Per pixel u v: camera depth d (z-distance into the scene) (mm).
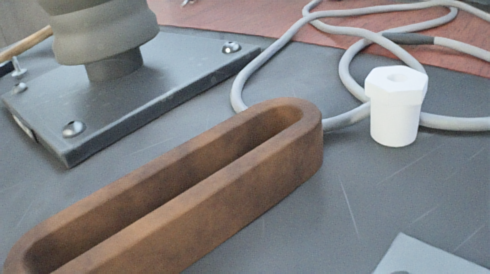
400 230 127
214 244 132
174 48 312
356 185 151
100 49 239
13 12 2389
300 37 319
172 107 237
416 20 325
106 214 130
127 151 203
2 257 142
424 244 114
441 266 105
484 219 122
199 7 495
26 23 2238
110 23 237
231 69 267
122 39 242
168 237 116
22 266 104
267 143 143
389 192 144
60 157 192
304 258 124
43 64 399
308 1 435
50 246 118
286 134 146
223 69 261
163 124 223
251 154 138
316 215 141
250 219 141
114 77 269
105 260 103
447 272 103
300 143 146
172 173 144
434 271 105
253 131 166
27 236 115
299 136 145
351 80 219
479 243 113
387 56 259
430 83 218
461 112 185
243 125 161
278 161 140
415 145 167
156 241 114
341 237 129
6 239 152
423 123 176
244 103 230
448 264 105
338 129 184
